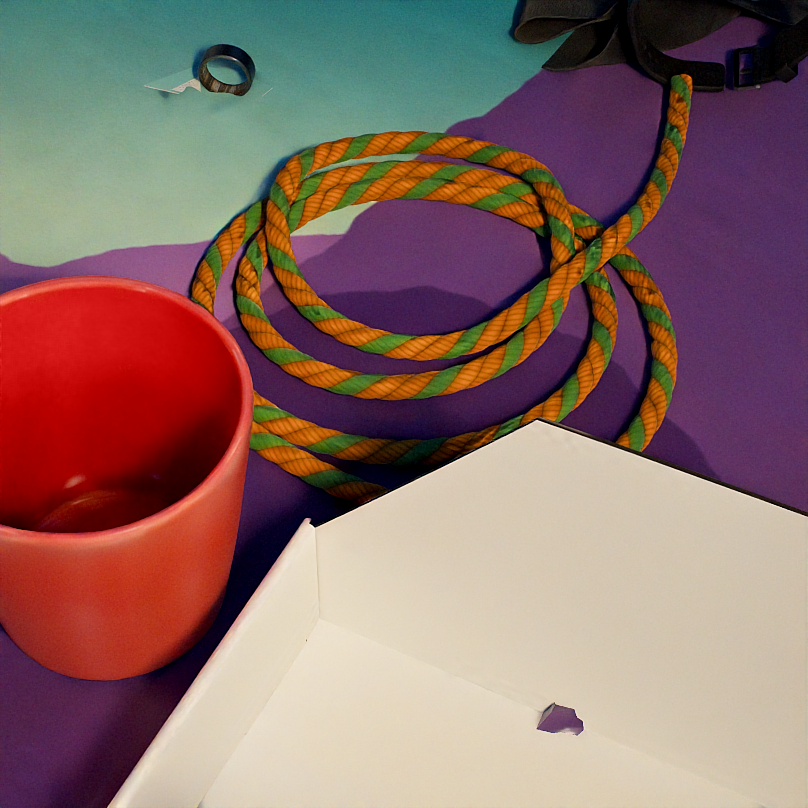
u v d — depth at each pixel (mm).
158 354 640
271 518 688
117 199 797
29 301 628
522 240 782
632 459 532
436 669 643
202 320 618
